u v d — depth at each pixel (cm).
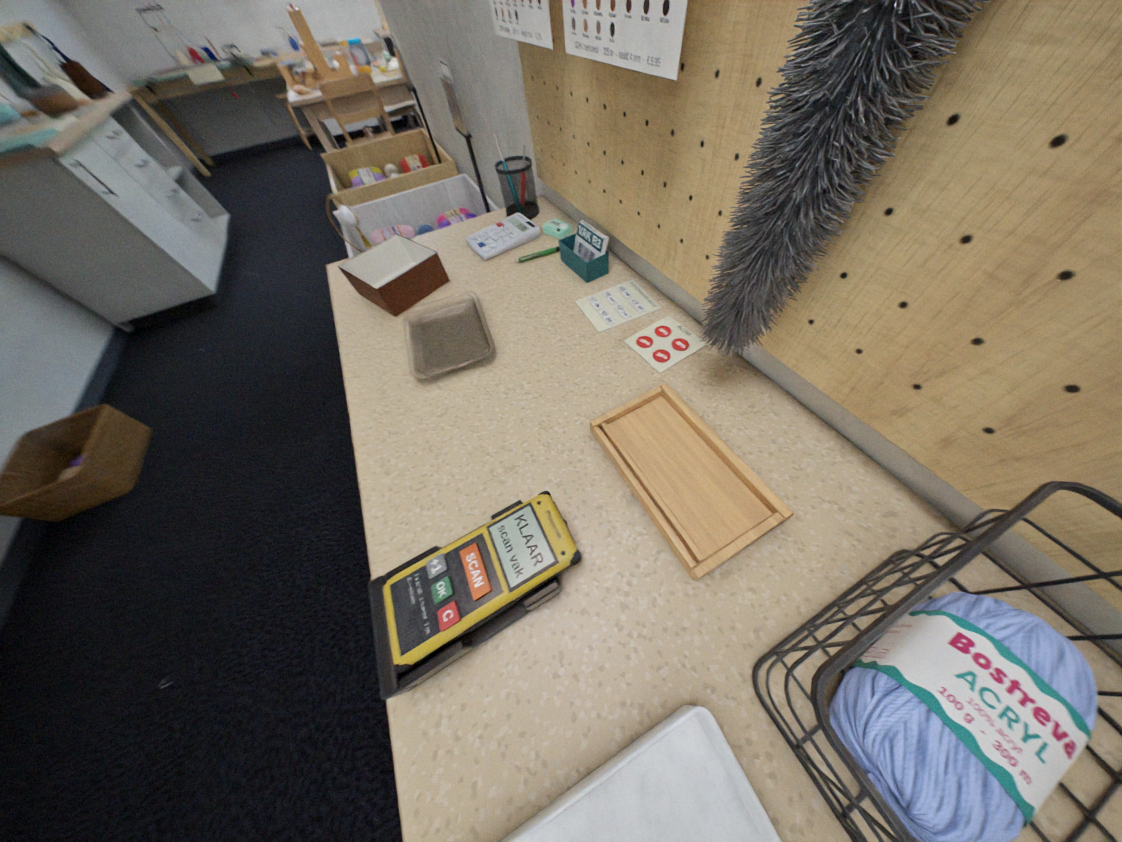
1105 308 17.7
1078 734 18.6
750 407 40.3
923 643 22.0
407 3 112.1
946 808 17.6
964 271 21.6
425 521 35.7
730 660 26.8
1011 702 19.3
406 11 117.2
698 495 33.8
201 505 141.9
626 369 45.7
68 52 290.9
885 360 27.8
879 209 23.9
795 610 28.3
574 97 49.3
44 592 126.9
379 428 43.7
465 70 91.6
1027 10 16.0
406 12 117.7
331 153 167.3
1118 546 21.1
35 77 245.7
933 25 15.5
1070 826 20.9
